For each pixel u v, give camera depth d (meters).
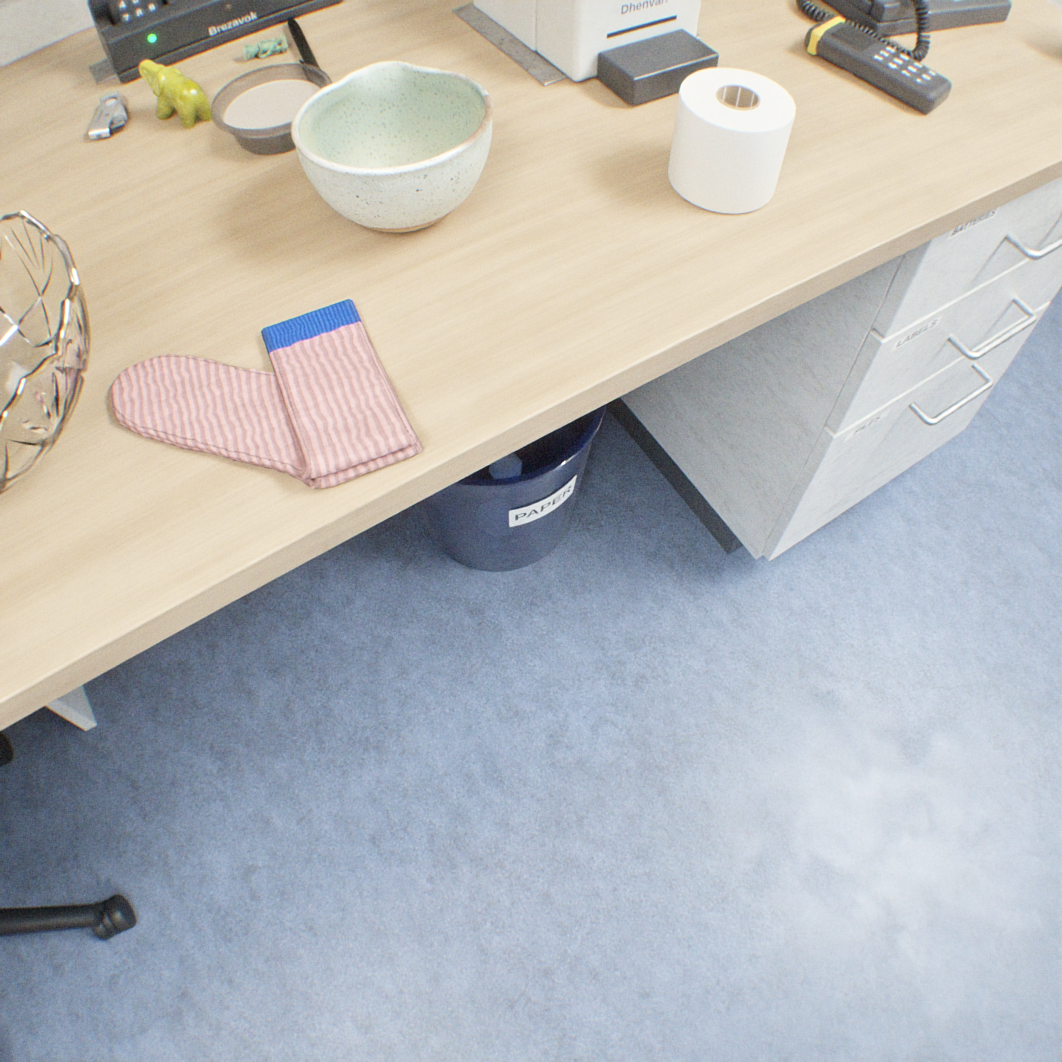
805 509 1.060
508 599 1.244
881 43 0.665
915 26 0.717
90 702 1.149
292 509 0.455
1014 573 1.270
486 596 1.246
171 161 0.608
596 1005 0.970
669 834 1.079
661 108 0.639
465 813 1.091
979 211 0.620
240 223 0.569
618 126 0.625
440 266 0.545
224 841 1.061
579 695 1.174
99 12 0.646
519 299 0.531
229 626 1.215
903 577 1.266
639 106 0.639
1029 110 0.672
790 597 1.249
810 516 1.105
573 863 1.060
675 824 1.086
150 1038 0.925
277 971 0.980
